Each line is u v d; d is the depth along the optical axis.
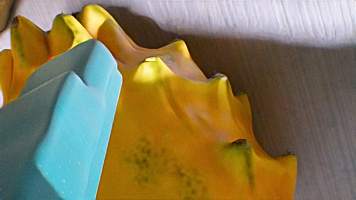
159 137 0.145
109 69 0.128
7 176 0.083
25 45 0.162
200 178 0.144
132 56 0.161
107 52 0.133
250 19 0.185
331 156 0.200
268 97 0.195
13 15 0.201
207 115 0.156
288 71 0.190
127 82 0.148
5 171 0.085
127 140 0.144
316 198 0.208
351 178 0.202
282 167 0.165
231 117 0.161
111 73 0.128
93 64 0.124
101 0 0.193
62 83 0.106
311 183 0.206
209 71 0.196
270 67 0.191
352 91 0.189
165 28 0.192
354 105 0.191
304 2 0.180
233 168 0.146
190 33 0.191
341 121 0.194
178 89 0.152
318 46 0.185
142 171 0.142
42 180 0.083
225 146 0.149
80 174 0.093
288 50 0.187
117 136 0.144
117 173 0.142
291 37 0.185
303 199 0.209
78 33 0.161
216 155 0.148
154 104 0.147
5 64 0.169
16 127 0.100
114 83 0.129
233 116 0.165
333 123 0.195
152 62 0.148
